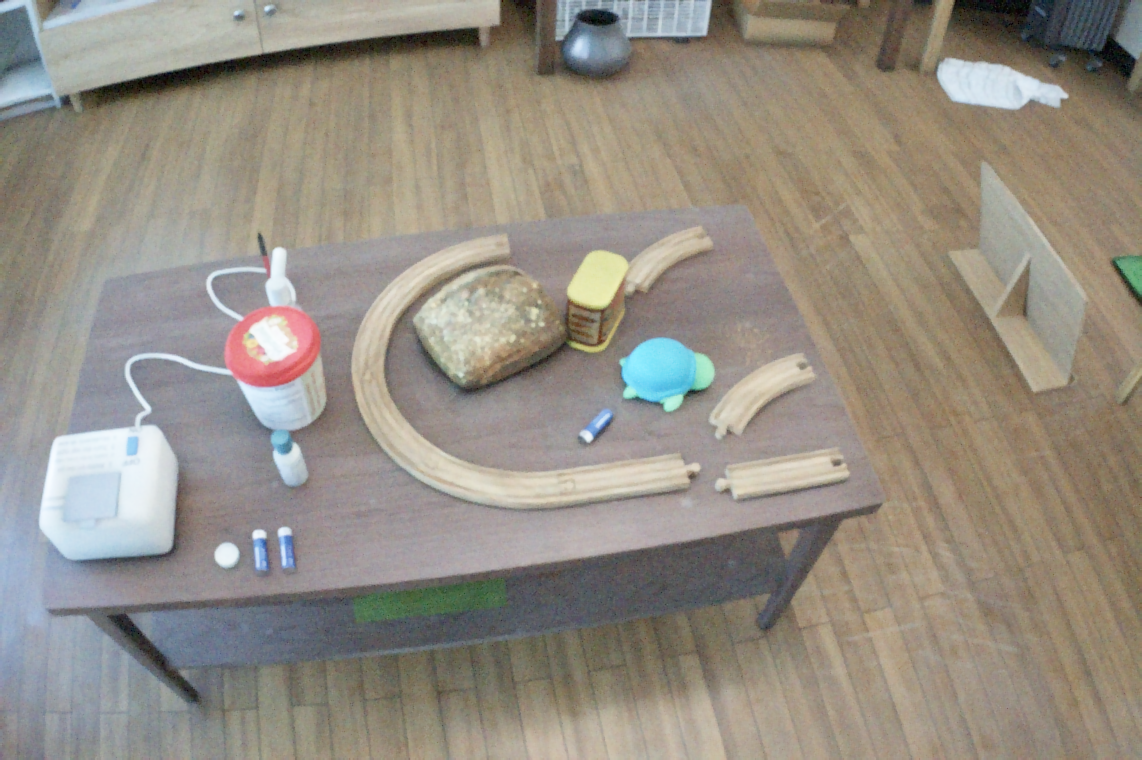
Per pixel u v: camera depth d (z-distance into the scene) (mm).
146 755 1062
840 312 1741
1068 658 1234
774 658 1245
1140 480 1485
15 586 1211
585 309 1017
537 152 2048
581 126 2133
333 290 1121
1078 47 2685
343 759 1103
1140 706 1163
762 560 1191
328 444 959
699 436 995
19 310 1637
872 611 1300
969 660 1240
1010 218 1638
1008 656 1242
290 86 2242
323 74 2286
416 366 1042
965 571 1350
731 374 1059
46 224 1835
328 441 962
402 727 1145
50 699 1091
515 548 888
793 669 1233
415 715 1159
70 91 2073
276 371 879
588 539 899
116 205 1883
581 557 885
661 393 1008
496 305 996
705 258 1196
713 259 1196
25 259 1749
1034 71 2655
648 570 1175
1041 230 2001
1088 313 1804
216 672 1169
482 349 984
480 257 1156
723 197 1969
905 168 2118
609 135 2112
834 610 1301
